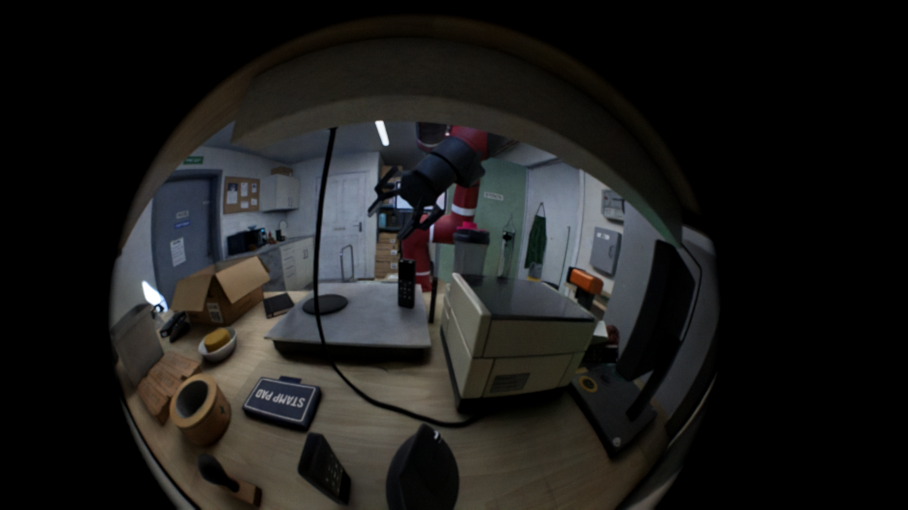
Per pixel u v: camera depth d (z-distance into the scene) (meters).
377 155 2.735
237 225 1.835
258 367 0.289
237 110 0.065
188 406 0.142
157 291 0.683
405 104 0.084
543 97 0.062
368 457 0.187
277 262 2.273
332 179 2.879
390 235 3.178
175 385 0.149
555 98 0.059
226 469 0.111
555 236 2.343
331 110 0.080
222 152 0.981
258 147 0.100
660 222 0.098
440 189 0.316
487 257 2.325
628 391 0.216
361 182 2.958
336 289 0.522
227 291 0.356
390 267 3.386
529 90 0.061
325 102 0.070
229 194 1.468
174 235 0.841
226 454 0.130
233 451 0.139
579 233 1.192
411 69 0.059
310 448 0.100
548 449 0.183
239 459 0.134
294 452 0.172
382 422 0.234
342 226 3.305
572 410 0.233
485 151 0.275
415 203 0.341
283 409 0.209
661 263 0.086
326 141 1.967
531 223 2.278
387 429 0.225
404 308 0.431
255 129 0.068
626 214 0.295
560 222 2.241
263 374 0.277
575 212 2.145
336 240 3.427
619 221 0.746
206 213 1.272
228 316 0.391
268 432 0.186
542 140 0.099
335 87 0.063
